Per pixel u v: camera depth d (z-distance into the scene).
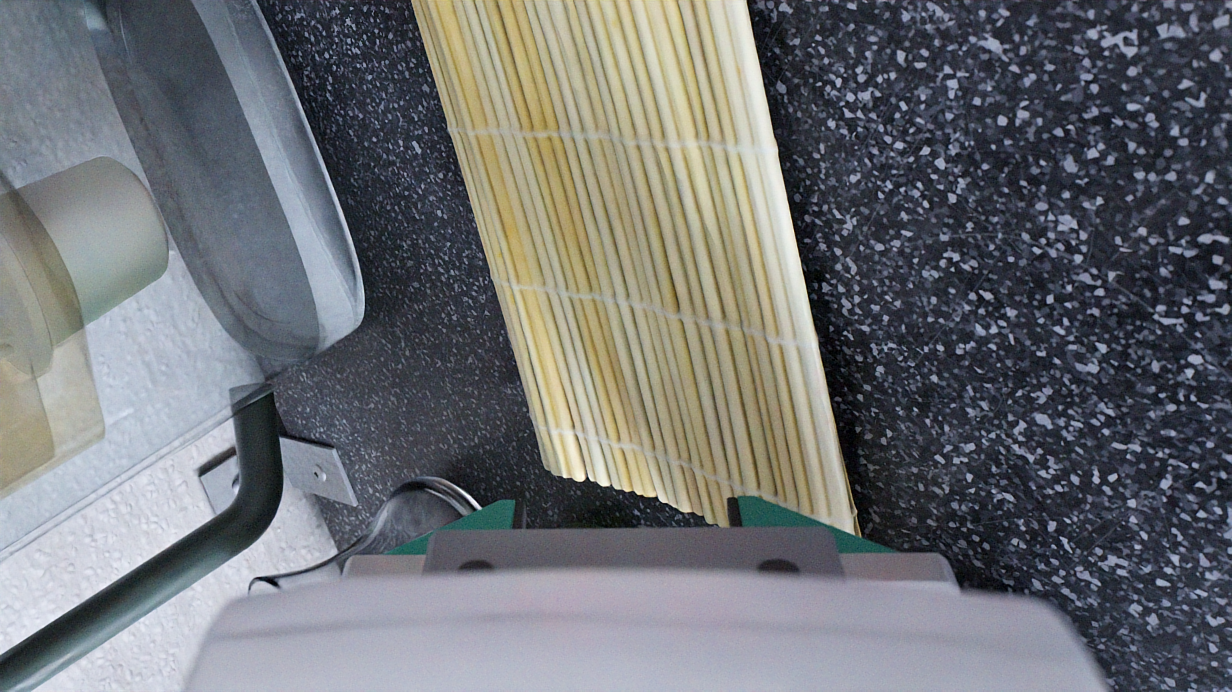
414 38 0.409
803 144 0.307
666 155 0.333
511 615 0.096
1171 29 0.231
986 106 0.265
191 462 0.634
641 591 0.096
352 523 0.620
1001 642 0.086
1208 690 0.285
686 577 0.097
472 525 0.269
